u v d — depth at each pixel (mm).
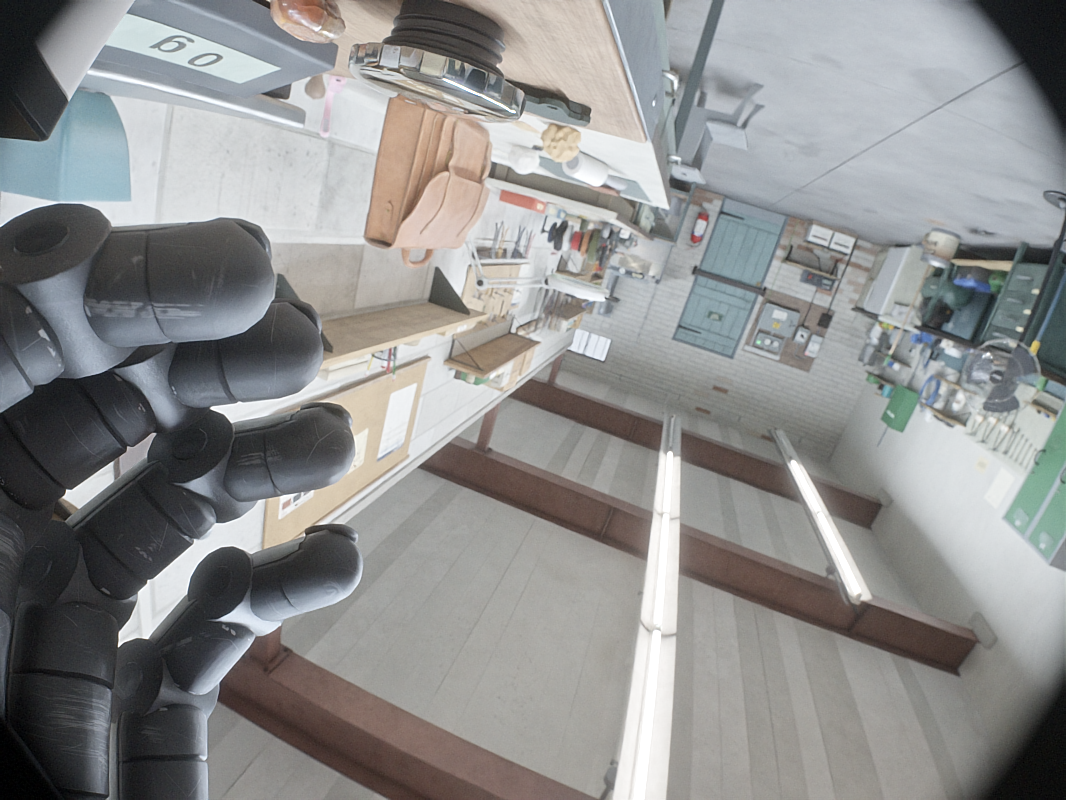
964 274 4278
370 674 2299
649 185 1304
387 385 1915
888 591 4253
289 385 128
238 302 98
